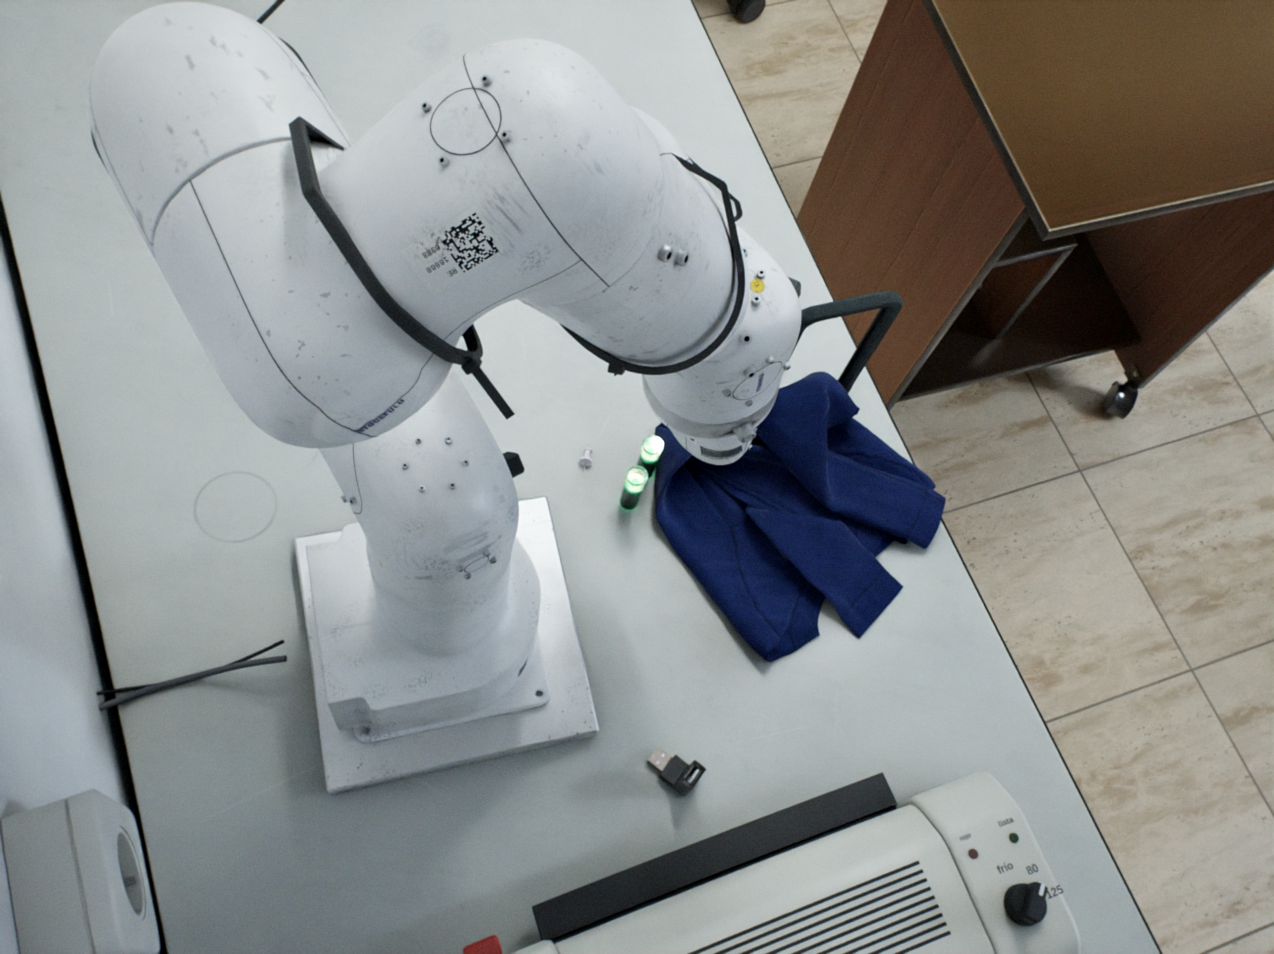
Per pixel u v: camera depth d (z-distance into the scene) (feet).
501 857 2.584
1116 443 6.742
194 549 2.766
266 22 3.403
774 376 1.991
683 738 2.740
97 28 3.313
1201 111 4.434
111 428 2.858
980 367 6.274
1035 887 2.352
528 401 3.037
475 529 1.887
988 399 6.748
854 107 5.270
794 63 7.560
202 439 2.877
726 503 2.971
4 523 2.277
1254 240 5.612
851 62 7.627
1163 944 5.657
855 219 5.494
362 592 2.476
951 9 4.478
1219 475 6.745
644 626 2.836
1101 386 6.884
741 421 2.098
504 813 2.621
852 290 5.685
